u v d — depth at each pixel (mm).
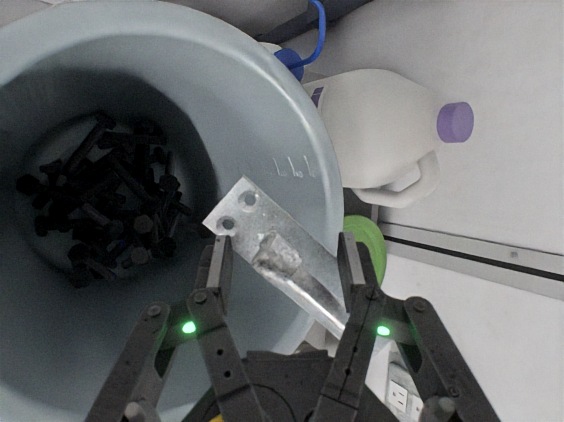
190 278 431
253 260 179
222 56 247
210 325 145
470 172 492
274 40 787
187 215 496
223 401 115
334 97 418
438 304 534
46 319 299
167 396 268
